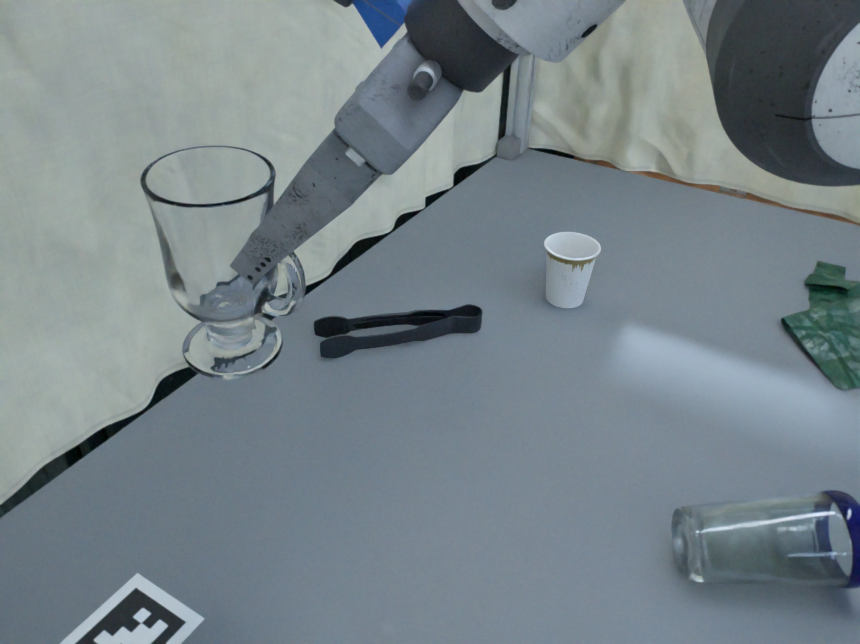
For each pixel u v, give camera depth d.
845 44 0.222
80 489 0.759
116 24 0.689
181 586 0.666
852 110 0.232
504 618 0.646
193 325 0.904
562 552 0.705
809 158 0.253
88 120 0.701
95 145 0.717
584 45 1.416
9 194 0.652
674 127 1.403
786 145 0.254
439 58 0.339
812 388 0.915
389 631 0.633
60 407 0.775
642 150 1.443
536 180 1.422
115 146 0.740
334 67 0.998
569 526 0.731
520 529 0.726
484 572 0.684
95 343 0.780
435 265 1.148
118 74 0.711
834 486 0.781
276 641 0.624
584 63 1.432
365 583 0.672
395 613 0.648
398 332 0.955
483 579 0.678
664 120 1.406
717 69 0.258
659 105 1.390
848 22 0.219
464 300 1.067
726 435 0.843
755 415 0.872
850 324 0.979
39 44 0.623
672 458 0.811
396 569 0.685
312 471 0.785
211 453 0.804
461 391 0.898
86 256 0.730
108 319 0.777
